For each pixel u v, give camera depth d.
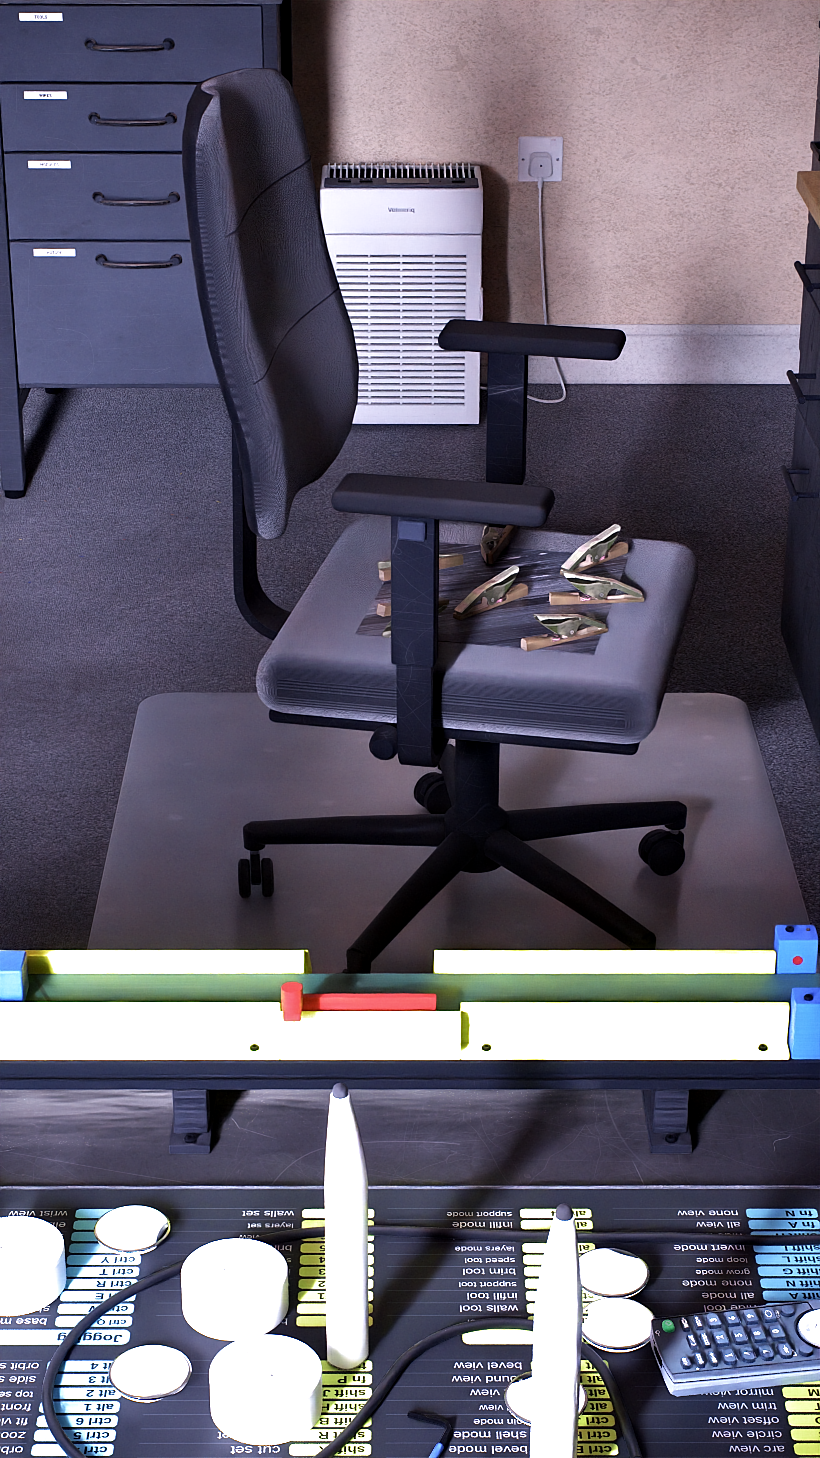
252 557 3.133
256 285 2.872
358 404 4.922
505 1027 1.496
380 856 3.402
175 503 4.581
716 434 4.924
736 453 4.828
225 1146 1.509
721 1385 1.298
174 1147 1.500
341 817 3.251
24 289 4.420
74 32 4.232
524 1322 1.352
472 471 4.735
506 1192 1.463
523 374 3.243
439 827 3.207
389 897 3.304
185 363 4.478
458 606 3.007
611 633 2.972
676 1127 1.510
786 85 4.960
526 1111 1.543
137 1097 1.555
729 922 3.249
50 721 3.771
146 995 1.523
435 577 2.756
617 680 2.856
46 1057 1.488
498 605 3.038
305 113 4.978
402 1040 1.484
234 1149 1.507
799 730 3.752
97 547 4.389
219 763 3.649
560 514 4.538
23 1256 1.369
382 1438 1.278
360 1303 1.310
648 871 3.368
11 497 4.598
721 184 5.043
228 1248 1.375
